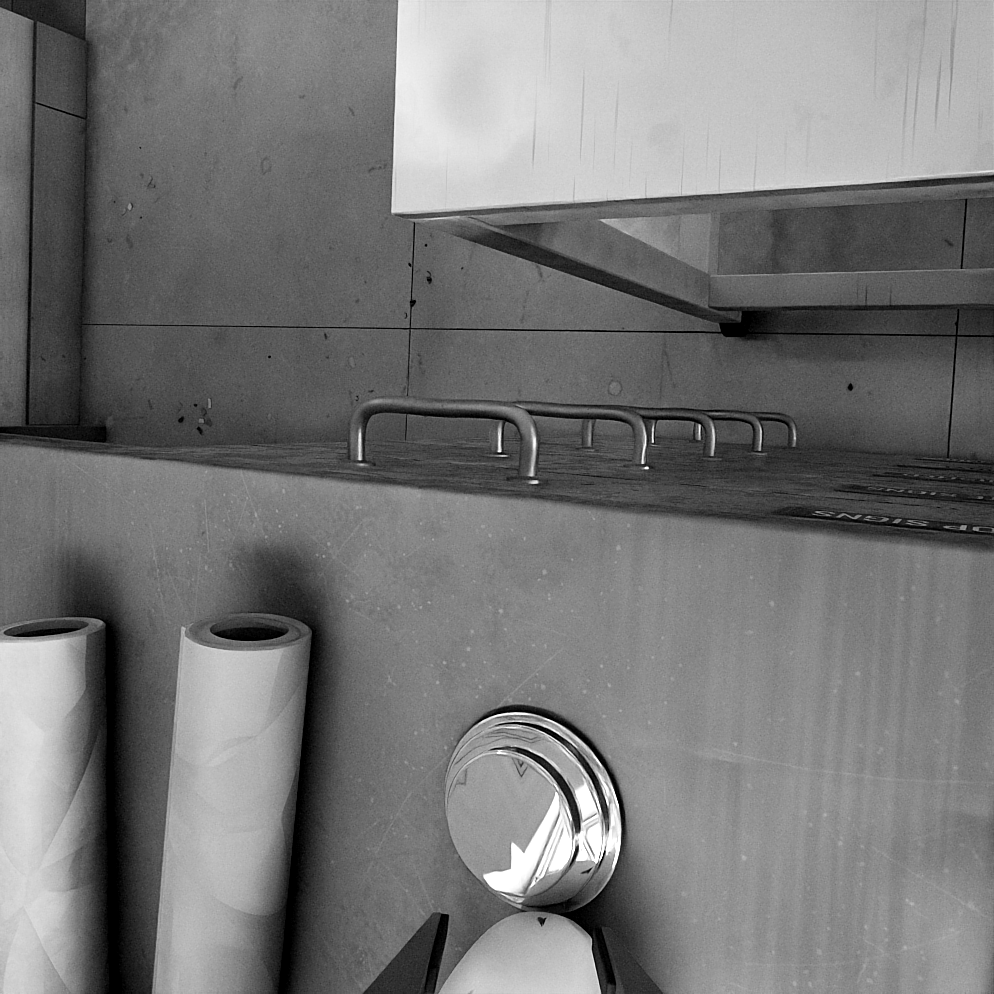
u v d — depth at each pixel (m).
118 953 0.429
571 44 0.481
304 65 1.477
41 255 1.654
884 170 0.413
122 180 1.675
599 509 0.314
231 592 0.391
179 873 0.342
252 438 1.547
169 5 1.610
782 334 1.144
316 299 1.478
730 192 0.446
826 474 0.613
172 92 1.612
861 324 1.102
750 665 0.291
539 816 0.312
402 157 0.531
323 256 1.469
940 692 0.266
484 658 0.335
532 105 0.492
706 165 0.450
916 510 0.405
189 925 0.341
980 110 0.395
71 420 1.729
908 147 0.408
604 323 1.252
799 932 0.286
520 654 0.328
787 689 0.286
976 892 0.263
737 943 0.295
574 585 0.318
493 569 0.333
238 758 0.336
